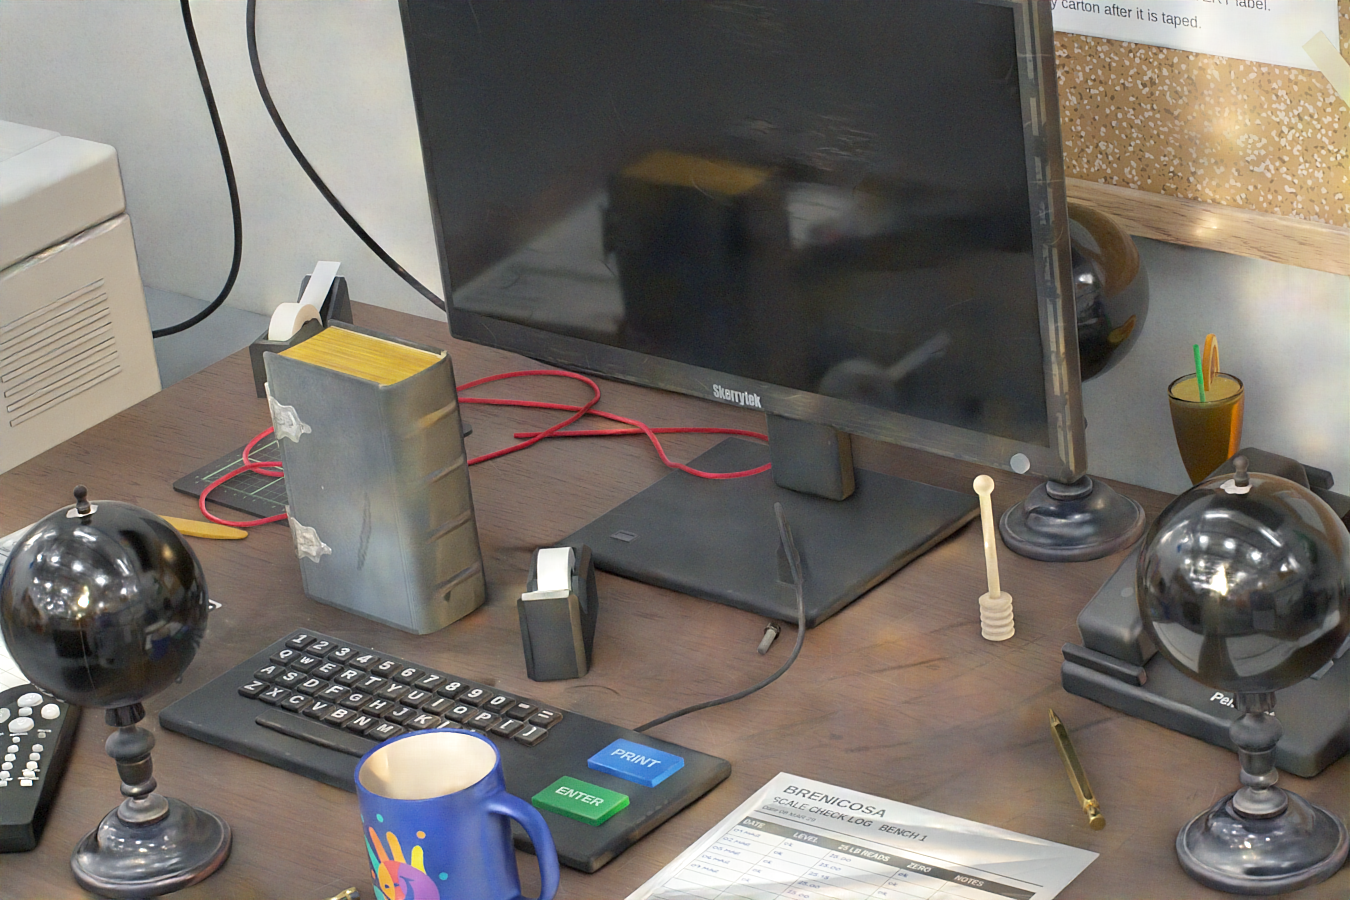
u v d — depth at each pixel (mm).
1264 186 2450
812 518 2585
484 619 2531
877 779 2290
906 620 2466
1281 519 2053
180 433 2854
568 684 2438
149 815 2274
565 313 2612
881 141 2367
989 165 2319
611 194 2537
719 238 2490
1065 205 2319
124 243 2923
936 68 2315
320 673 2452
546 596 2420
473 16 2552
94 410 2933
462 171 2621
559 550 2476
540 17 2513
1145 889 2149
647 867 2228
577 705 2412
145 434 2859
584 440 2766
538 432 2778
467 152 2610
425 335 2970
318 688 2435
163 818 2279
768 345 2501
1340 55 2371
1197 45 2438
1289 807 2153
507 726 2362
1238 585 2042
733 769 2319
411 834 2134
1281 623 2044
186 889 2262
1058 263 2325
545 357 2644
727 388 2542
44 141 2928
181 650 2203
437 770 2205
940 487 2608
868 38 2340
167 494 2760
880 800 2266
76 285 2894
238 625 2562
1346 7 2357
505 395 2852
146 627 2179
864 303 2431
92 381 2922
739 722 2370
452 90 2594
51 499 2774
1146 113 2487
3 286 2839
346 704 2413
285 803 2341
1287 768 2242
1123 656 2322
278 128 2814
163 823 2275
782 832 2246
